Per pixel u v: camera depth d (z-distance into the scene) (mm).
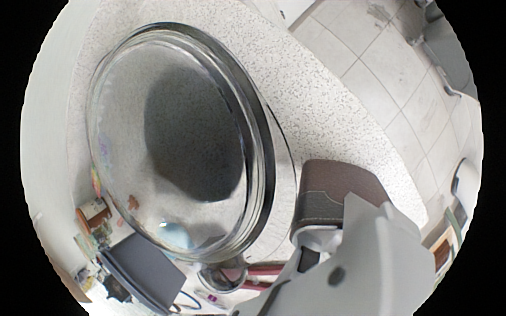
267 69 188
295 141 201
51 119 177
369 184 145
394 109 867
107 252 228
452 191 749
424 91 747
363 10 744
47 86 126
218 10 181
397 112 864
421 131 824
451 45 239
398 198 178
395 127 892
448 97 649
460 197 571
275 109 198
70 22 95
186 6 189
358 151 182
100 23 158
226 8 178
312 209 111
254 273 260
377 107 904
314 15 861
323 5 821
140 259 291
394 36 725
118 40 226
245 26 180
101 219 351
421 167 873
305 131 195
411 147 877
